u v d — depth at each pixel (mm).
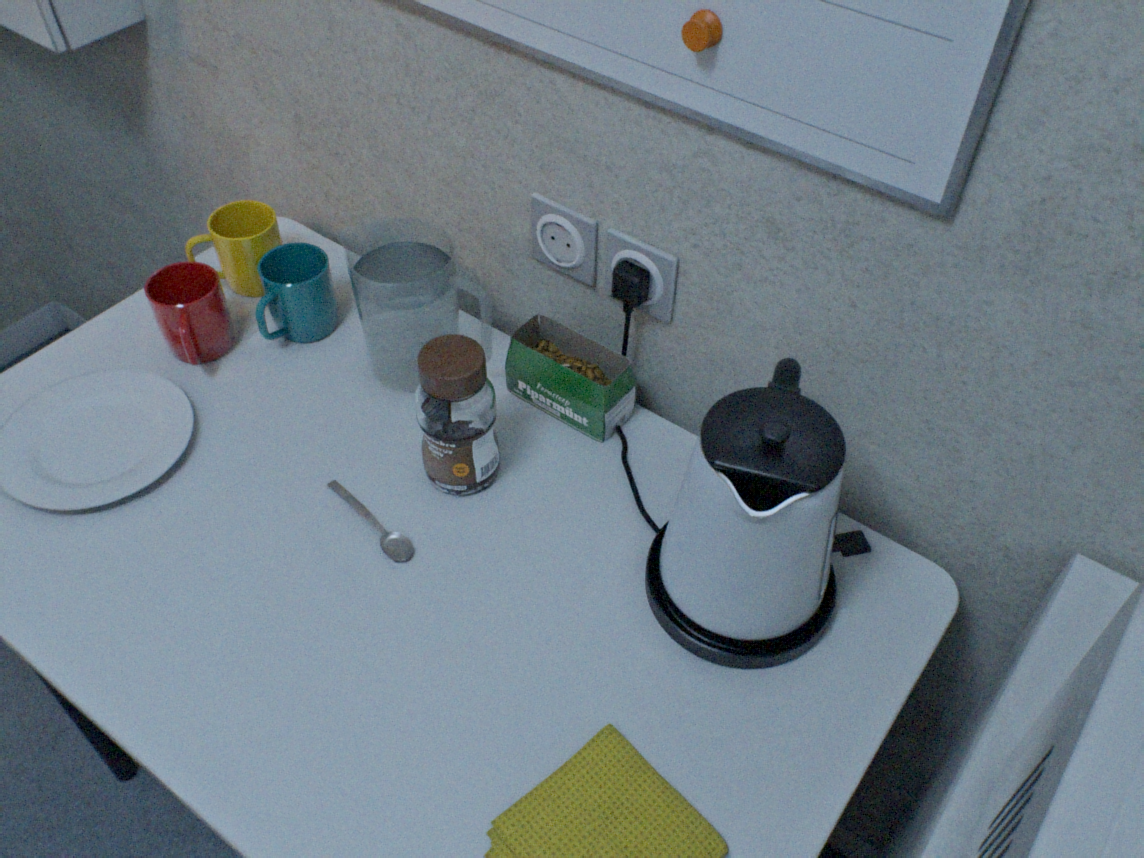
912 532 1042
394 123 1159
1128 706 504
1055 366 827
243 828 823
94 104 1581
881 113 774
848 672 926
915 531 1038
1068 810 468
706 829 817
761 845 820
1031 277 793
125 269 1904
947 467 961
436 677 915
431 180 1180
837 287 913
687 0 818
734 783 854
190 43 1317
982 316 840
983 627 1062
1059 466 883
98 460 1075
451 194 1173
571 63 930
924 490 997
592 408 1077
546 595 976
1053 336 812
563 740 877
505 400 1151
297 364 1184
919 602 978
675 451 1103
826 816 837
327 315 1193
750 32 801
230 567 992
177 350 1162
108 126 1597
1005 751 773
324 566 994
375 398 1149
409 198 1227
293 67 1213
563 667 924
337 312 1222
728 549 839
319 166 1304
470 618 957
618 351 1157
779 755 871
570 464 1088
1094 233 743
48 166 1833
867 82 766
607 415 1082
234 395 1149
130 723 882
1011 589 1005
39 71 1627
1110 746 490
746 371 1049
